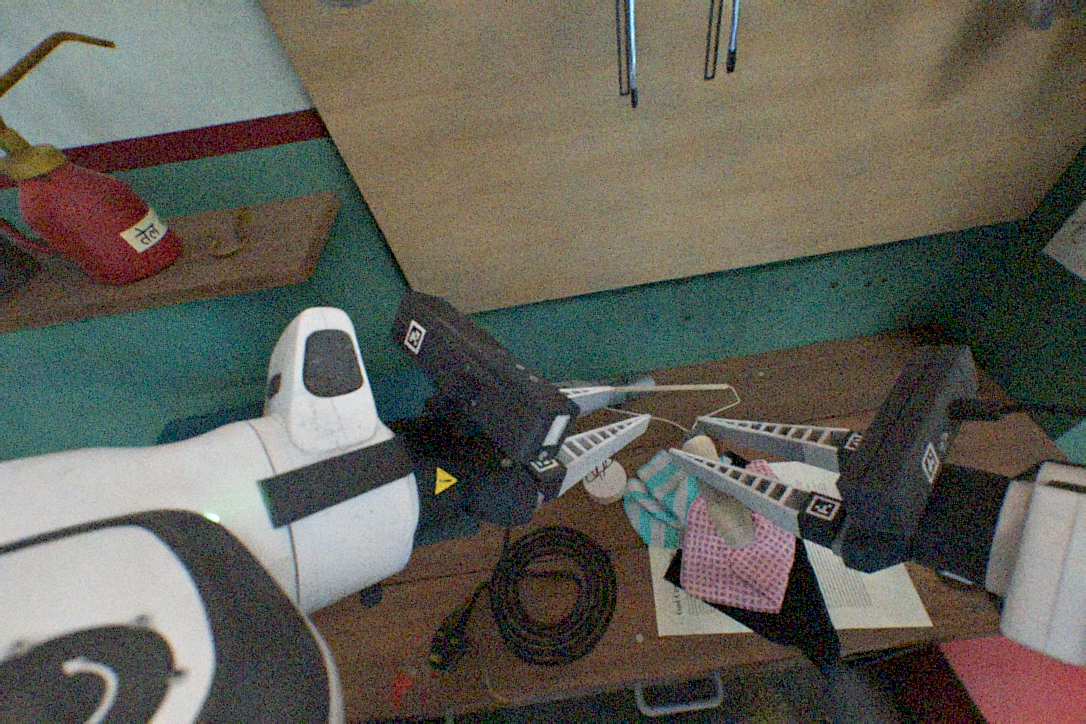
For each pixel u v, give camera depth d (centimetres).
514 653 52.4
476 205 49.4
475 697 50.9
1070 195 56.0
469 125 43.0
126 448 16.3
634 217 52.7
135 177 45.1
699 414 70.3
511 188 48.3
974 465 59.9
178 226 46.8
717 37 39.7
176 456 16.2
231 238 43.9
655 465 65.6
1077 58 44.8
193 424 59.8
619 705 118.4
